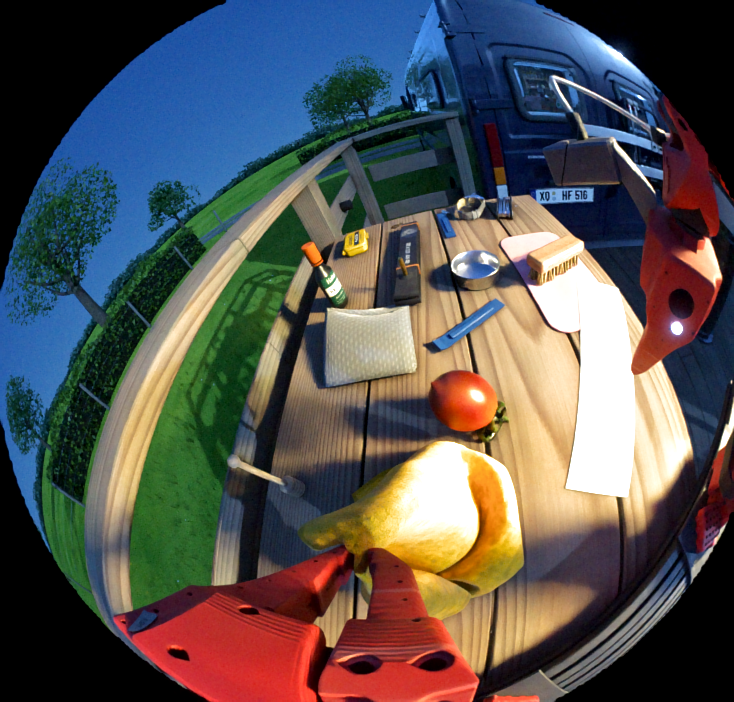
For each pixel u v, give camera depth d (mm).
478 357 310
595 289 296
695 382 621
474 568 156
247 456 368
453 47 620
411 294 382
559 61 473
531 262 322
